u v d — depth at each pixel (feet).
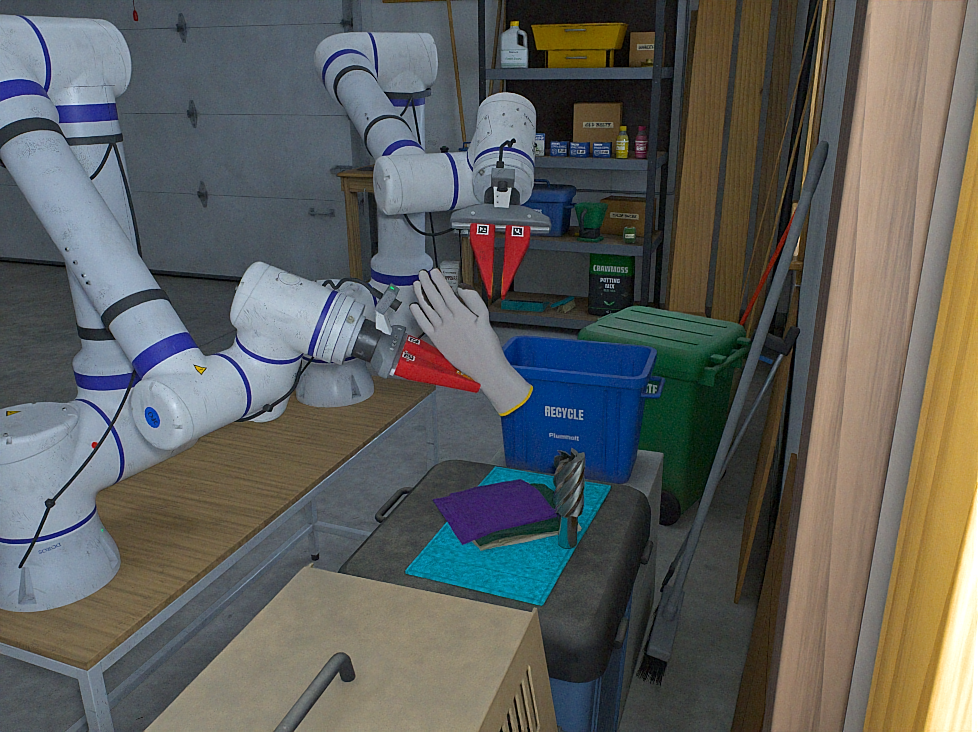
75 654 3.941
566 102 15.354
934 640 0.685
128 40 18.102
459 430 11.323
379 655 3.050
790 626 1.582
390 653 3.059
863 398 1.399
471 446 10.844
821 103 7.538
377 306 3.810
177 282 19.311
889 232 1.303
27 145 3.662
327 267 18.266
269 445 6.098
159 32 17.780
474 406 12.114
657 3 12.888
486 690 2.873
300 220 18.115
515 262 4.174
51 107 3.793
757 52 13.578
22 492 4.109
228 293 18.323
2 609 4.276
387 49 5.971
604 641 3.952
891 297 1.333
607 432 6.417
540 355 7.119
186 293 18.359
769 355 14.090
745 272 15.450
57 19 4.039
